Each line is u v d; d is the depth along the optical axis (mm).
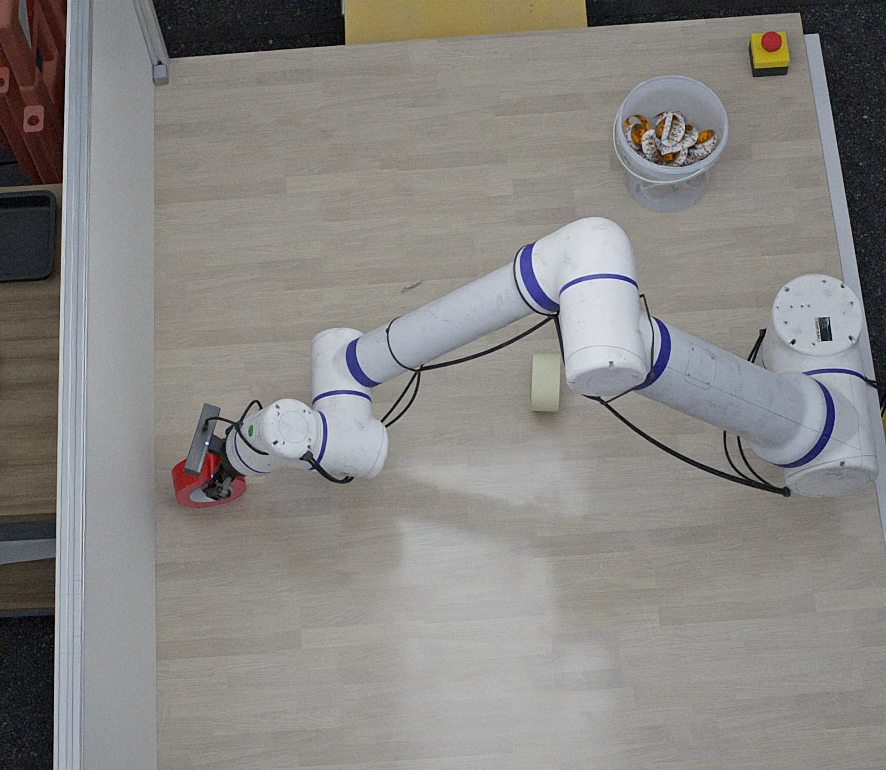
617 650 3493
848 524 3567
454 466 3645
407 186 3883
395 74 3987
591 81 3961
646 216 3834
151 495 3605
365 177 3895
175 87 3997
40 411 3550
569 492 3615
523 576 3555
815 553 3548
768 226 3815
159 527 3622
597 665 3484
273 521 3617
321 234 3849
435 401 3698
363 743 3446
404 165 3902
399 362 3297
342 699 3479
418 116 3945
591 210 3845
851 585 3522
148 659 3441
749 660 3475
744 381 3161
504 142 3913
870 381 3667
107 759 3000
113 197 3421
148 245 3779
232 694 3491
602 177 3873
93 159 3251
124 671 3201
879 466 3612
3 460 3515
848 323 3414
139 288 3636
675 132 3721
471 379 3713
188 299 3805
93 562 3009
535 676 3481
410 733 3449
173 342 3770
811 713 3432
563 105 3941
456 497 3621
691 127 3766
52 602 4100
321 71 3997
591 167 3883
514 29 4207
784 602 3515
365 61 4002
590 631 3509
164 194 3899
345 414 3342
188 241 3855
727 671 3469
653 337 3000
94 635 2974
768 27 3995
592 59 3982
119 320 3397
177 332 3778
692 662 3478
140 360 3590
